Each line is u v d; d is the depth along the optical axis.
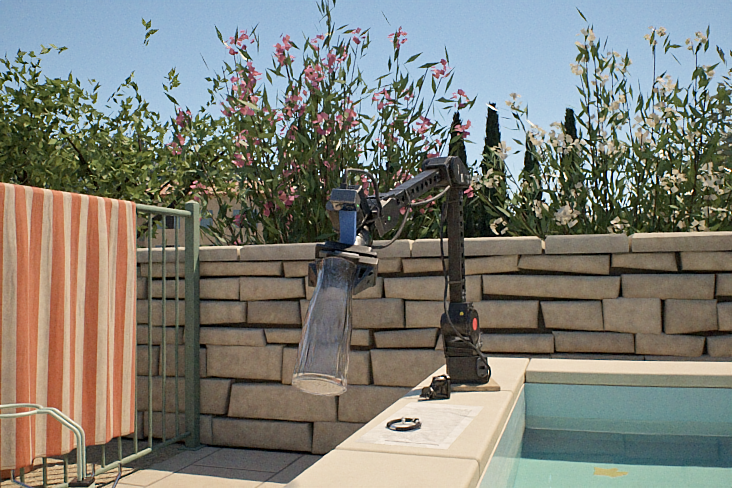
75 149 6.161
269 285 2.989
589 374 1.867
